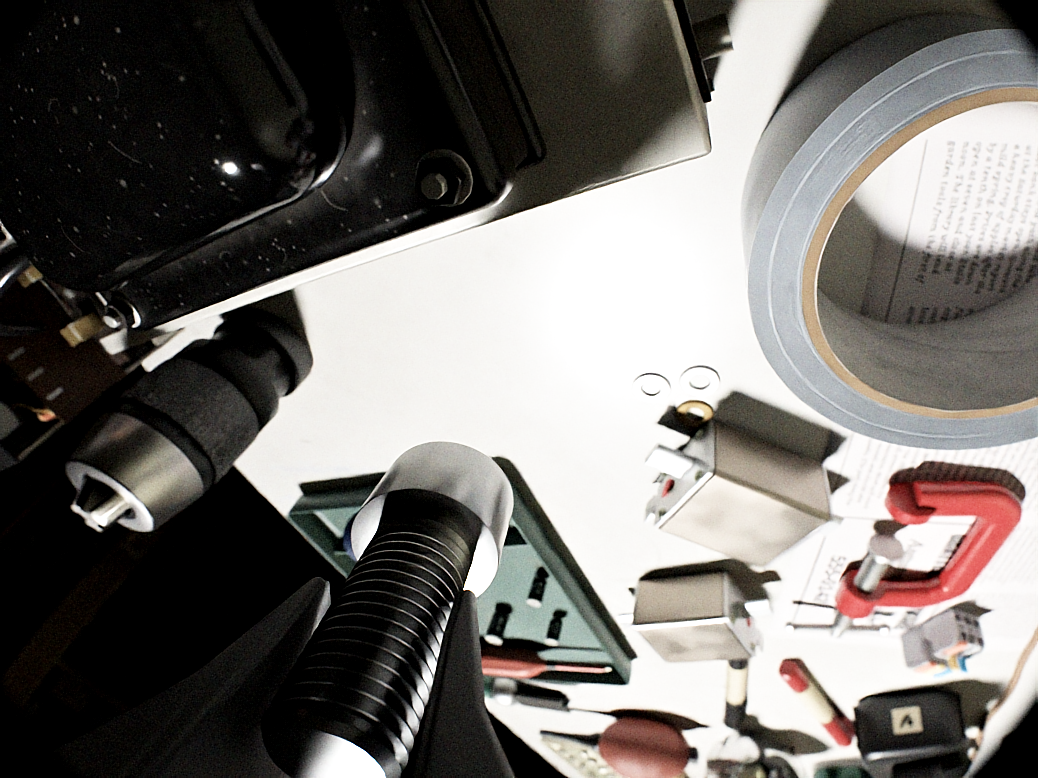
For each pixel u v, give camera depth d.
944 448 0.136
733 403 0.200
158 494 0.172
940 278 0.151
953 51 0.084
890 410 0.134
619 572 0.289
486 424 0.243
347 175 0.088
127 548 1.522
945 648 0.229
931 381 0.139
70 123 0.069
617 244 0.174
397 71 0.075
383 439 0.271
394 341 0.226
